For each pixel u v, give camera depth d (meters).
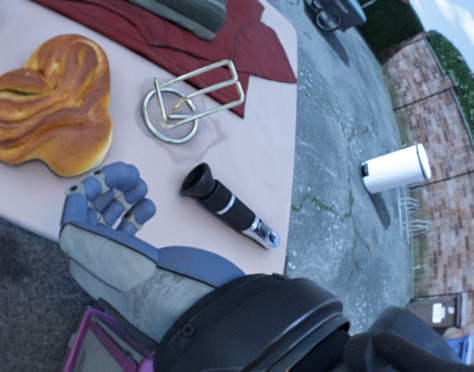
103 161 0.253
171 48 0.335
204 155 0.341
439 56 4.643
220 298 0.062
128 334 0.535
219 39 0.403
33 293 0.677
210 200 0.299
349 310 1.876
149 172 0.286
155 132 0.296
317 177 1.925
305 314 0.054
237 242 0.344
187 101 0.338
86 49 0.211
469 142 3.317
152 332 0.072
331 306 0.064
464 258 2.873
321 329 0.054
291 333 0.052
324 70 2.617
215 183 0.306
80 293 0.789
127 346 0.396
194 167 0.313
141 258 0.079
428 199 3.734
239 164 0.378
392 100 4.955
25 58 0.205
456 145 3.529
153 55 0.313
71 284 0.777
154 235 0.273
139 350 0.387
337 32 3.613
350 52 3.721
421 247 3.554
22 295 0.648
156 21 0.322
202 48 0.372
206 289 0.070
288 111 0.497
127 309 0.078
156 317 0.070
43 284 0.710
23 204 0.191
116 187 0.154
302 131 1.940
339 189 2.125
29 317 0.642
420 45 4.669
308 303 0.058
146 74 0.308
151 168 0.289
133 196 0.168
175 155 0.313
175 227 0.292
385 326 0.052
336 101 2.581
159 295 0.071
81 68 0.204
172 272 0.075
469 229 2.955
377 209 2.671
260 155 0.411
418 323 0.051
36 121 0.176
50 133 0.185
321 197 1.901
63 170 0.205
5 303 0.598
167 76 0.329
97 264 0.082
